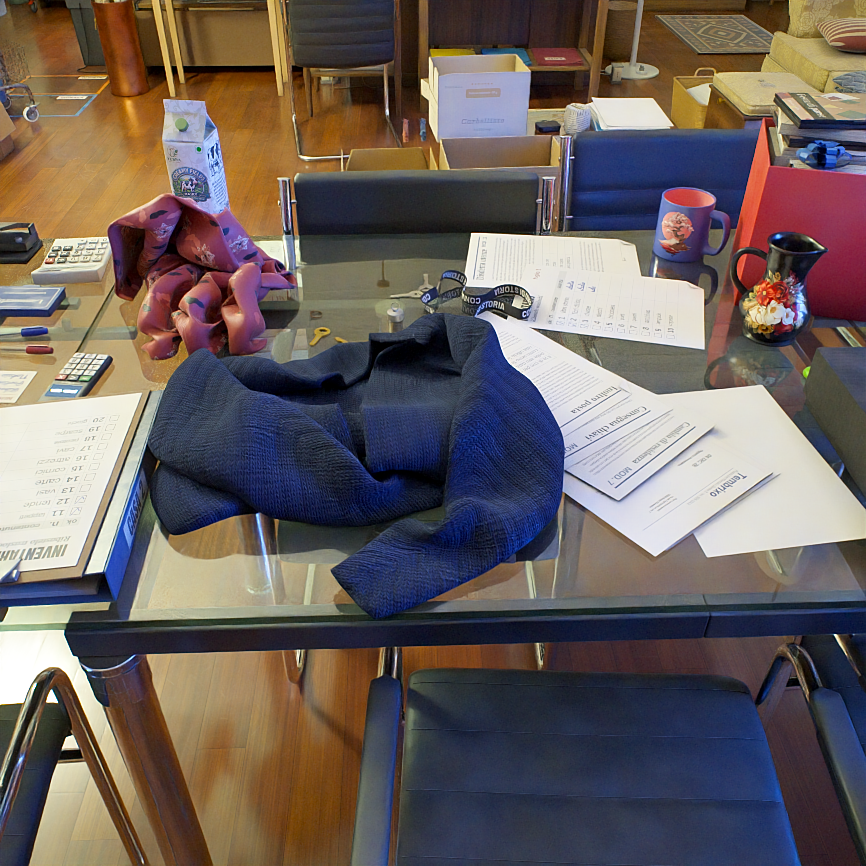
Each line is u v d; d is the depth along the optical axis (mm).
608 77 5096
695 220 1410
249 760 1519
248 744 1544
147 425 1011
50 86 4912
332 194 1548
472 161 2834
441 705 1070
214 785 1481
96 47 5205
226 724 1577
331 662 1689
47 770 1009
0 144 3923
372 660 1693
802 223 1234
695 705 1071
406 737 1042
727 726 1047
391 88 4900
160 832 1103
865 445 963
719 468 1009
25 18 6334
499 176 1546
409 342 1085
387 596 832
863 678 963
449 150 2803
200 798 1462
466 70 2959
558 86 4941
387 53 3761
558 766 1010
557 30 4790
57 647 1717
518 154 2834
